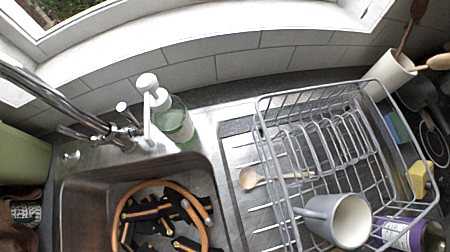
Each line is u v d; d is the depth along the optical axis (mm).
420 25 252
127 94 328
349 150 302
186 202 371
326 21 285
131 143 296
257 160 303
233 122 333
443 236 117
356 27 286
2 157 169
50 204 249
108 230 368
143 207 394
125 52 246
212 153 304
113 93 309
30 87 98
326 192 268
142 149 310
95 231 321
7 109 203
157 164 340
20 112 229
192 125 291
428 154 269
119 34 279
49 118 292
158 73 302
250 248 234
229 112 341
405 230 130
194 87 372
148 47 246
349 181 250
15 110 217
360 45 327
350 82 238
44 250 200
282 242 235
